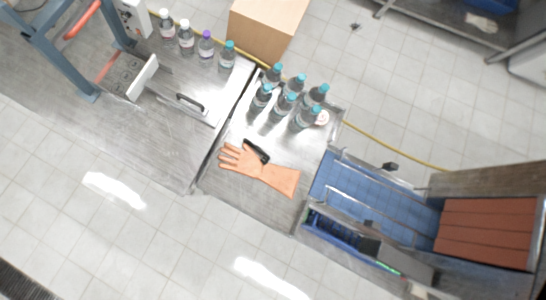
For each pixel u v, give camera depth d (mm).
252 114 1127
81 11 882
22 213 1739
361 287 1613
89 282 1615
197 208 1756
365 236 1005
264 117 1123
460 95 2028
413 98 2018
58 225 1717
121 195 1780
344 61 2118
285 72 2083
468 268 745
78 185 1799
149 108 1132
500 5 1991
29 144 1888
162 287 1608
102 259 1655
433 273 836
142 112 1127
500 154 1882
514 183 739
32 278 1621
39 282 1614
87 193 1783
